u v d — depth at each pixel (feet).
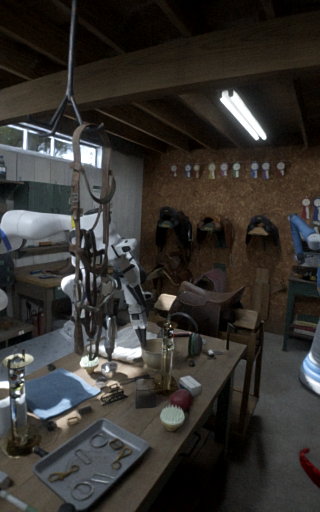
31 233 3.594
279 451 6.127
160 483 2.877
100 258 11.400
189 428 3.249
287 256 12.355
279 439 6.492
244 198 13.074
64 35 5.543
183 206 14.470
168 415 3.193
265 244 12.623
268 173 12.541
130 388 3.969
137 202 15.212
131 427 3.215
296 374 9.399
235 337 6.205
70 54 2.609
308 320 11.099
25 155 9.333
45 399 3.548
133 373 4.356
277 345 11.573
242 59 4.289
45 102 6.271
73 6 2.572
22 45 6.068
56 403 3.490
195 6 4.653
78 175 2.400
